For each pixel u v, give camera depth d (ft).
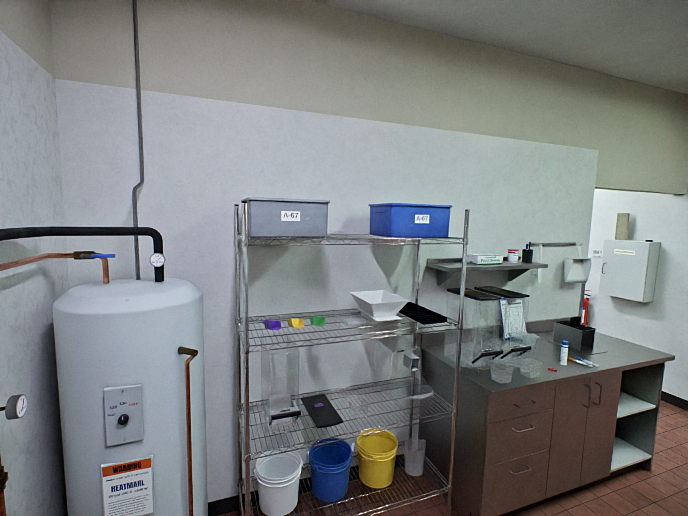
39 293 4.646
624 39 7.547
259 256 6.632
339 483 6.389
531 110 8.559
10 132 4.046
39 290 4.648
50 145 5.066
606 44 7.774
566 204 9.332
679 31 7.189
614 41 7.639
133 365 4.274
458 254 8.268
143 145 5.759
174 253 6.109
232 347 6.650
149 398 4.412
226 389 6.701
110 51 5.466
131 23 5.520
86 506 4.397
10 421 3.920
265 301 6.772
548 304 9.527
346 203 7.128
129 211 5.796
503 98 8.222
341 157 6.979
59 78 5.283
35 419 4.470
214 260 6.355
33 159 4.564
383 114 7.201
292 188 6.705
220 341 6.558
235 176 6.317
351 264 7.323
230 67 6.092
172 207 6.015
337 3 6.503
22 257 4.245
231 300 6.543
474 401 6.540
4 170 3.910
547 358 7.620
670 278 11.568
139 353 4.294
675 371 11.494
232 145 6.240
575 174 9.323
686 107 10.671
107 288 4.627
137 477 4.424
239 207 6.403
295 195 6.741
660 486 7.945
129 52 5.555
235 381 6.744
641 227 12.316
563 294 9.690
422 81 7.428
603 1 6.273
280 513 6.058
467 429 6.736
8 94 4.022
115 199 5.707
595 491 7.755
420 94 7.447
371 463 6.682
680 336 11.353
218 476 6.841
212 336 6.496
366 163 7.182
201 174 6.116
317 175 6.849
